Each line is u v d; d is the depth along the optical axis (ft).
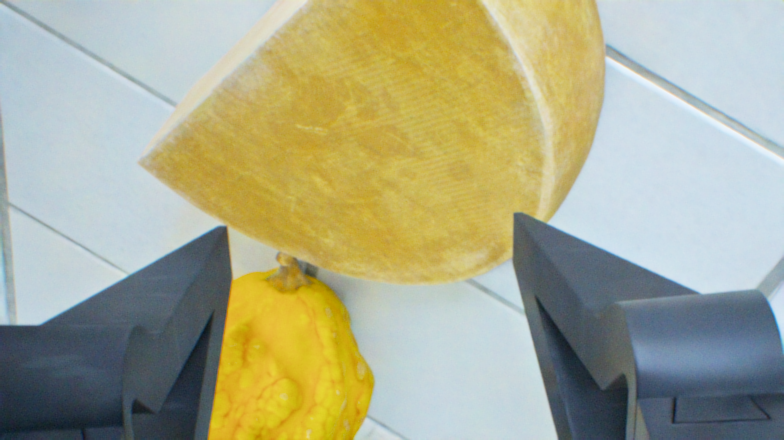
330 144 1.048
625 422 0.788
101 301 0.744
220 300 0.844
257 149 1.100
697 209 1.072
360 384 1.369
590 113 0.976
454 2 0.879
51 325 0.656
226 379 1.289
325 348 1.321
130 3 1.209
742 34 0.929
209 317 0.814
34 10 1.283
